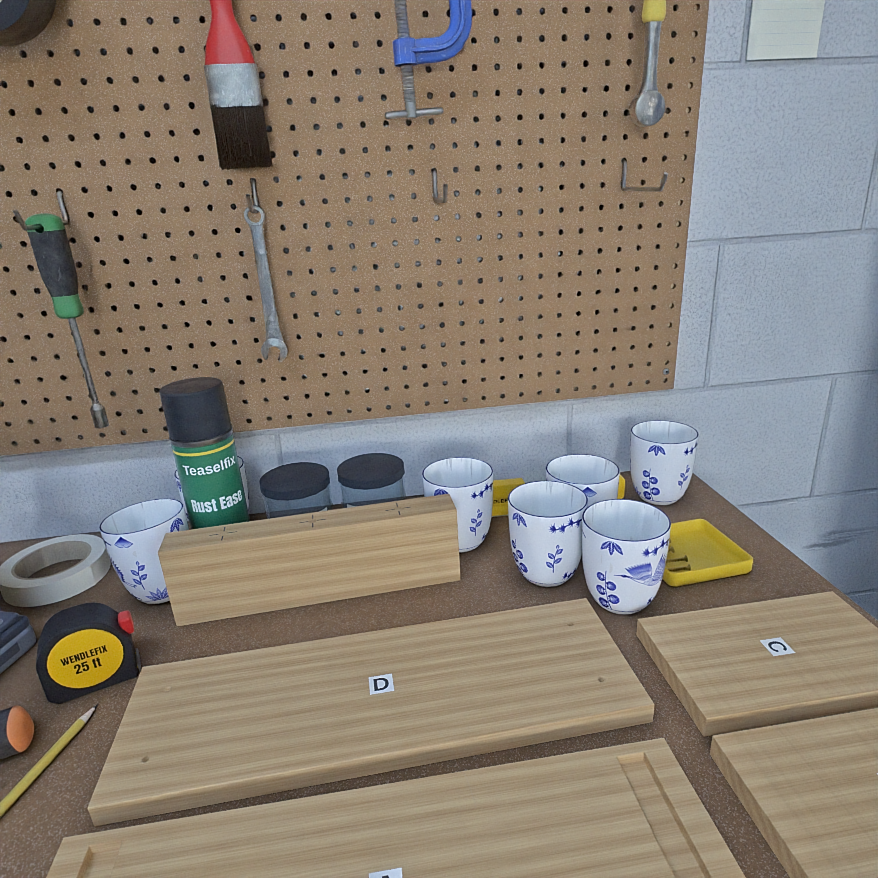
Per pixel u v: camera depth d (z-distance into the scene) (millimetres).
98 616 548
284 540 625
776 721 483
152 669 552
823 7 723
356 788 452
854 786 412
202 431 648
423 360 789
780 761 433
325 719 489
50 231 615
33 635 615
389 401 803
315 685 523
